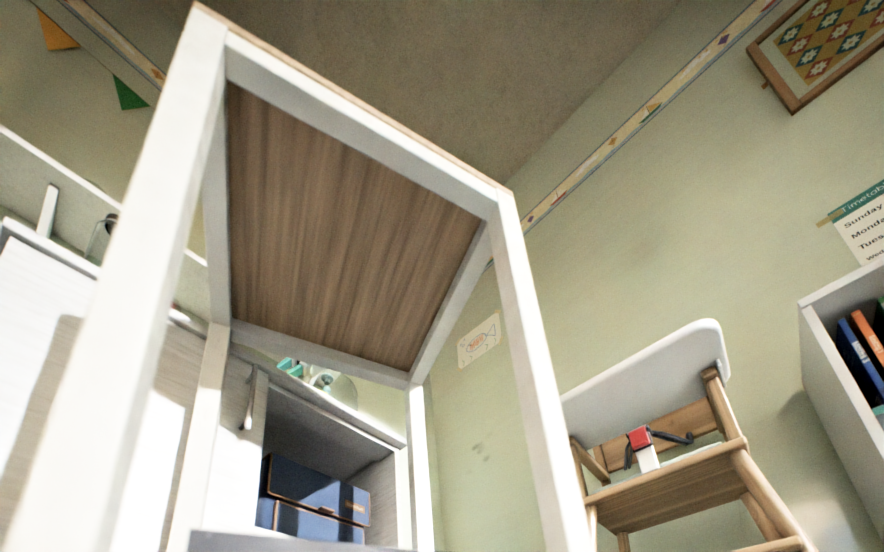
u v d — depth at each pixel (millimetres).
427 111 2014
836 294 859
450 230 721
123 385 283
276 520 944
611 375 908
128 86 1425
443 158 622
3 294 612
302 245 722
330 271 769
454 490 2047
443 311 835
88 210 1057
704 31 1648
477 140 2135
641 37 1849
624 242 1684
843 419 893
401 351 955
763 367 1239
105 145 1294
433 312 868
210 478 766
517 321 568
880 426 760
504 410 1935
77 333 671
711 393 904
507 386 1957
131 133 1378
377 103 1972
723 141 1488
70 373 270
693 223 1497
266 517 945
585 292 1764
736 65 1520
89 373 276
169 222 349
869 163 1172
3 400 576
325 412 1070
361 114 559
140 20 1555
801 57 1358
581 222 1869
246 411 826
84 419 264
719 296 1375
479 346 2161
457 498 2020
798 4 1393
